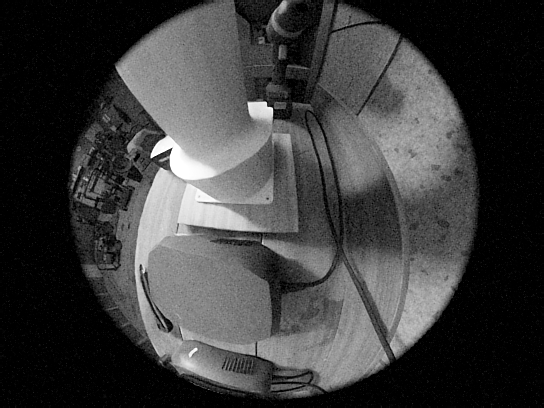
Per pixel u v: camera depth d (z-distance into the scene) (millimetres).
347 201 143
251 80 1157
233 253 78
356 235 113
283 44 73
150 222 128
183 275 59
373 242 82
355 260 102
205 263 67
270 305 56
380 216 79
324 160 186
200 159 66
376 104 83
